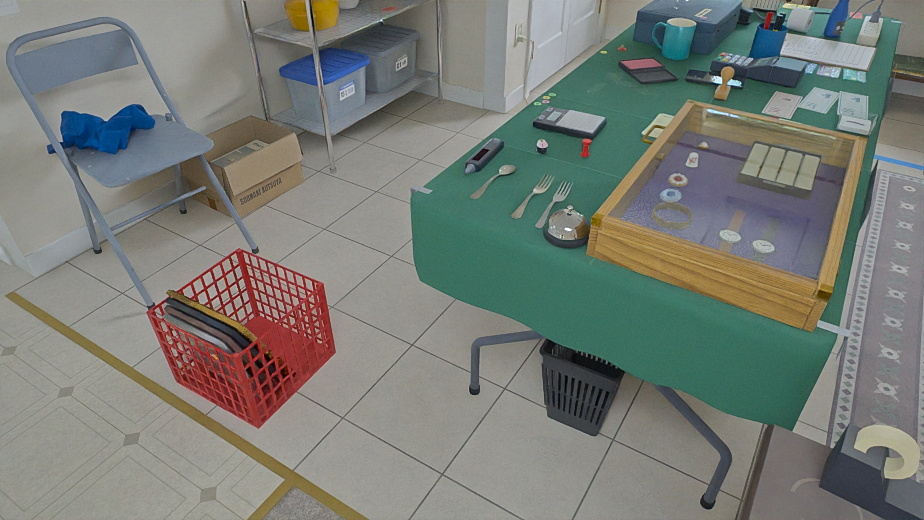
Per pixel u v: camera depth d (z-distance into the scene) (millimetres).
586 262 1047
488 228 1127
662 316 1010
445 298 2093
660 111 1520
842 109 1523
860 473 694
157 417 1705
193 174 2450
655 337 1038
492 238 1128
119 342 1933
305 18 2523
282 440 1644
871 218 2458
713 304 961
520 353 1892
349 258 2269
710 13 1851
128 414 1713
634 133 1426
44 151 2082
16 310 2051
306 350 1754
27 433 1664
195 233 2397
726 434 1656
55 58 1935
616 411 1717
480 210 1173
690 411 1361
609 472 1566
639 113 1511
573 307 1104
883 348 1896
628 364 1101
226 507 1493
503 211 1170
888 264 2224
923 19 3233
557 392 1604
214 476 1560
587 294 1073
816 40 1913
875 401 1735
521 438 1648
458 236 1170
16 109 1967
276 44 2776
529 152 1354
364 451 1617
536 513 1479
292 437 1652
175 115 2143
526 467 1578
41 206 2133
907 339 1926
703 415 1706
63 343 1930
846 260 1048
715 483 1427
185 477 1558
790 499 725
